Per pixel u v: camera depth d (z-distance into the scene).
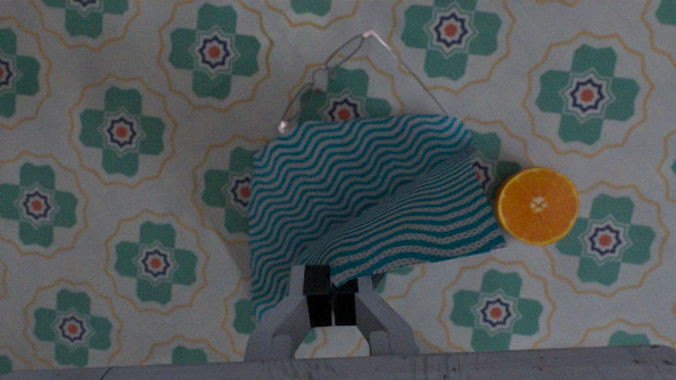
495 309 0.399
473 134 0.378
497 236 0.138
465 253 0.135
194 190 0.404
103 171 0.408
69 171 0.411
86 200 0.413
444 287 0.399
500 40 0.366
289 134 0.362
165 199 0.407
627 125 0.368
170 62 0.389
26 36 0.395
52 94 0.401
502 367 0.101
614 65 0.362
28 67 0.399
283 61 0.381
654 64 0.359
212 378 0.103
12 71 0.401
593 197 0.378
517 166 0.379
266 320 0.128
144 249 0.416
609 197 0.377
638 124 0.367
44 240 0.423
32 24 0.393
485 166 0.381
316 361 0.106
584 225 0.382
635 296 0.387
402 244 0.152
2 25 0.396
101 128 0.402
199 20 0.382
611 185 0.376
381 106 0.381
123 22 0.387
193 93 0.391
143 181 0.407
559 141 0.374
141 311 0.425
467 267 0.395
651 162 0.370
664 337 0.391
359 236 0.168
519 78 0.369
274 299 0.411
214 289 0.417
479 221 0.150
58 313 0.433
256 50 0.382
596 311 0.392
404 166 0.372
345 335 0.413
